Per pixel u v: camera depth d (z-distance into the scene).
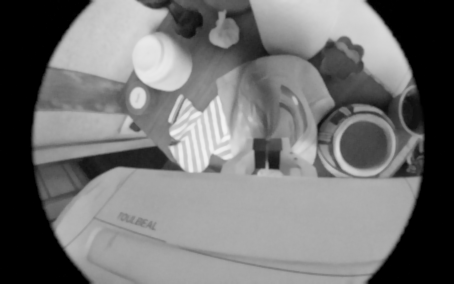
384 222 0.053
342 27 0.272
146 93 0.369
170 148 0.378
